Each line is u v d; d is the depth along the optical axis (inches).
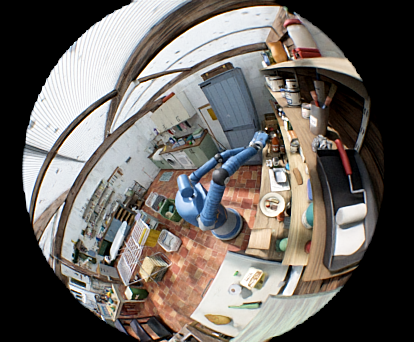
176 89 73.97
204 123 96.42
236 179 89.10
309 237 9.08
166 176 155.34
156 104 75.27
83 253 40.38
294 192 16.38
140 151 150.82
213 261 51.21
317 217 4.80
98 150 41.99
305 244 8.72
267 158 45.16
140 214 74.96
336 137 6.28
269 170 40.26
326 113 5.65
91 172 84.80
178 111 80.72
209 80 45.60
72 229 41.51
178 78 49.91
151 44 6.93
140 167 151.45
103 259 65.99
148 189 160.16
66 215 17.70
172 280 47.57
